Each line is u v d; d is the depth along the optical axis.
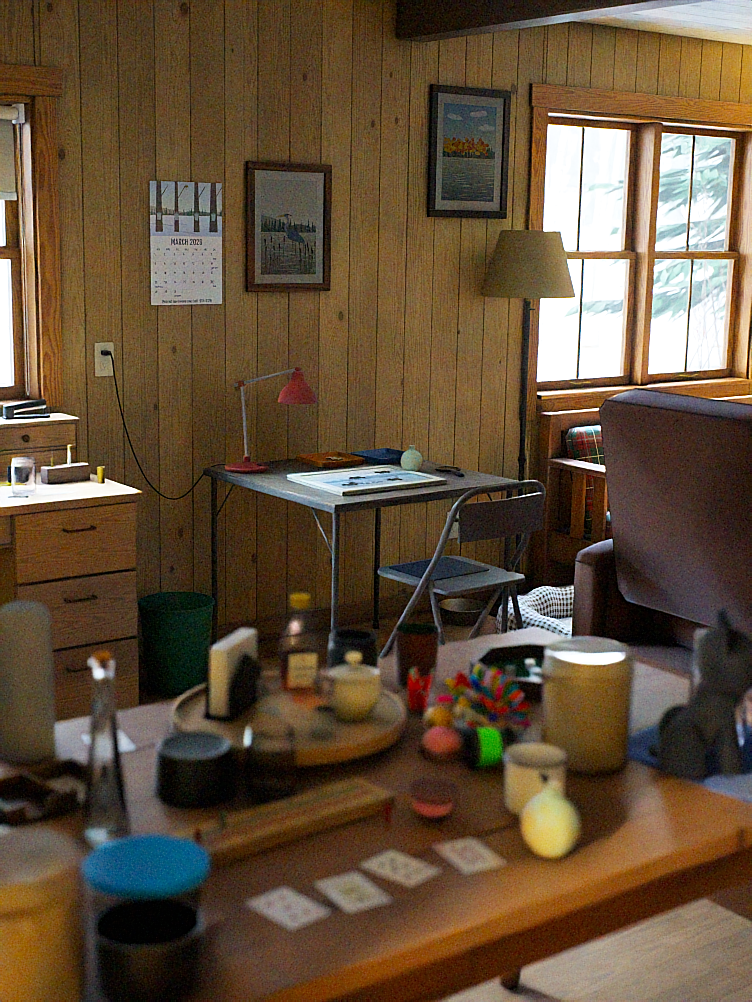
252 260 5.069
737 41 6.310
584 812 2.032
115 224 4.754
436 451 5.749
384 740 2.201
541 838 1.864
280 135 5.070
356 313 5.398
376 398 5.524
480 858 1.877
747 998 2.953
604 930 1.945
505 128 5.650
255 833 1.894
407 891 1.781
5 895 1.392
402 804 2.048
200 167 4.905
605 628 4.514
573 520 5.923
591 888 1.818
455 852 1.894
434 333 5.639
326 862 1.858
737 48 6.386
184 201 4.886
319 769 2.171
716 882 2.077
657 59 6.105
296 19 5.028
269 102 5.021
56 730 2.313
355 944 1.648
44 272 4.617
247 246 5.052
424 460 5.254
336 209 5.264
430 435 5.716
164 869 1.651
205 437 5.100
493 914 1.726
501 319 5.833
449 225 5.591
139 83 4.719
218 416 5.117
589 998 2.940
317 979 1.572
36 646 2.149
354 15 5.167
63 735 2.292
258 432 5.229
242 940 1.652
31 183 4.561
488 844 1.921
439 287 5.614
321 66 5.124
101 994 1.531
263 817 1.945
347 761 2.206
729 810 2.049
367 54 5.229
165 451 5.014
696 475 4.022
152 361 4.923
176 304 4.935
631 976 3.030
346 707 2.259
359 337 5.426
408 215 5.464
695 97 6.282
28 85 4.477
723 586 4.071
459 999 2.927
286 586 5.426
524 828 1.884
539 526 4.523
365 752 2.169
